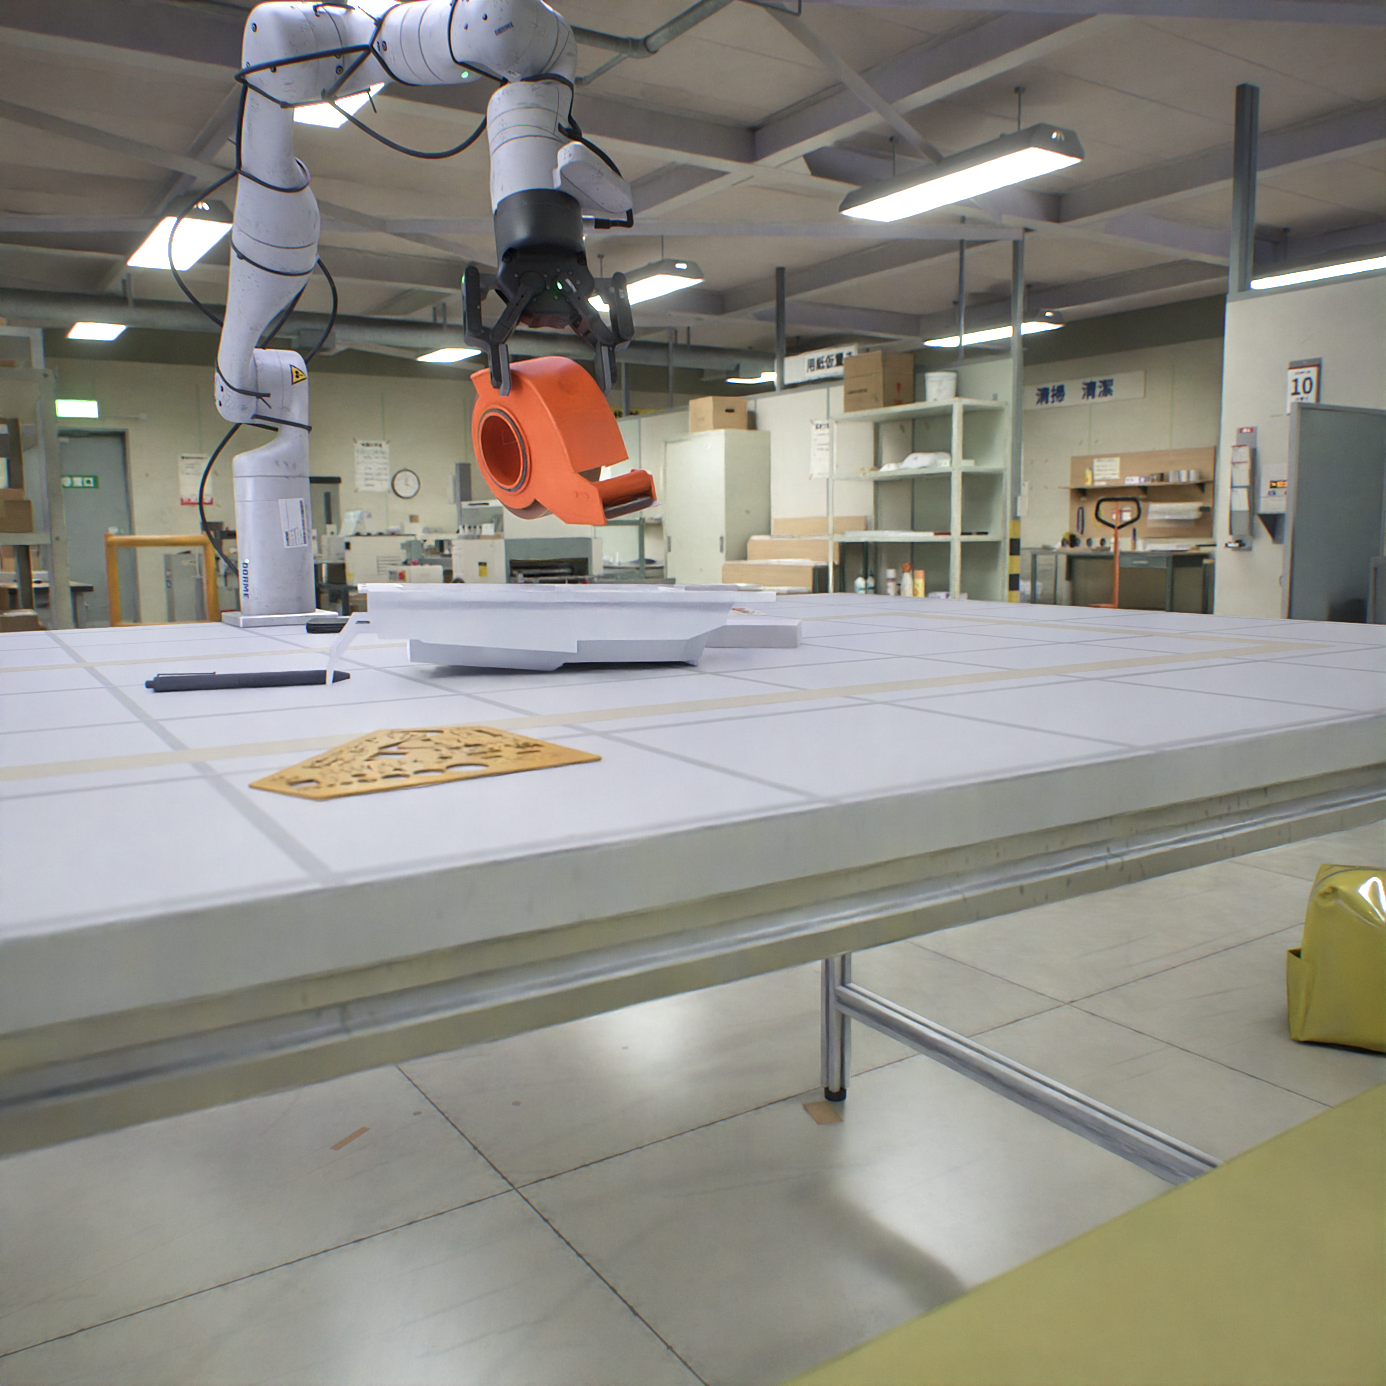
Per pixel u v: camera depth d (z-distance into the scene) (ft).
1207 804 2.085
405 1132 6.857
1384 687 2.681
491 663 3.094
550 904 1.394
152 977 1.172
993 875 1.865
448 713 2.467
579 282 3.326
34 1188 6.280
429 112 16.933
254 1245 5.764
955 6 13.189
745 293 32.868
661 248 28.199
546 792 1.705
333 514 33.186
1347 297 16.917
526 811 1.590
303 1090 7.390
